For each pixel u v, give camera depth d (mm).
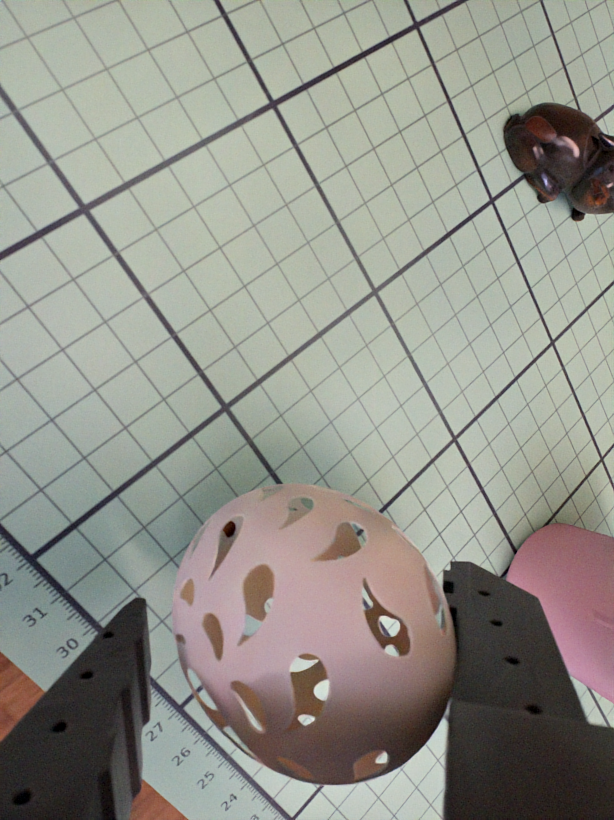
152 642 115
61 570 105
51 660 106
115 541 110
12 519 101
